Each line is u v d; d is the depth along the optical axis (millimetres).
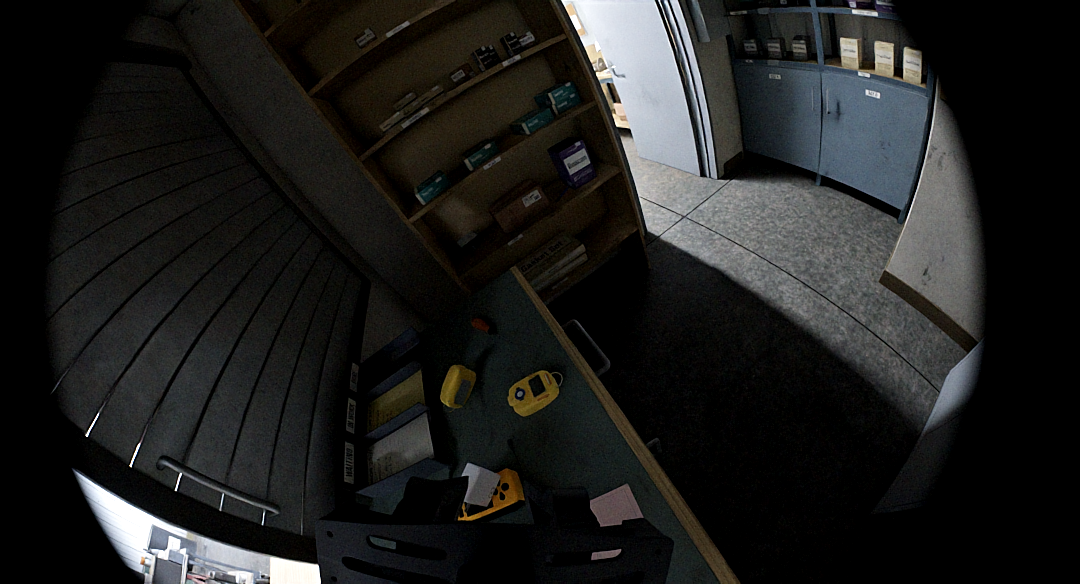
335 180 1137
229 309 459
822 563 356
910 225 501
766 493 676
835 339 830
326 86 752
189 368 304
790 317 1039
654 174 2388
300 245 864
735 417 944
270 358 511
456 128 1201
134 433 153
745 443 852
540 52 1107
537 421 450
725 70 1408
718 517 724
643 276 1719
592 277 1939
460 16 917
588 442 385
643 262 1745
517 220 1335
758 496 688
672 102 1762
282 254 741
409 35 818
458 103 1141
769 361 993
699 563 201
